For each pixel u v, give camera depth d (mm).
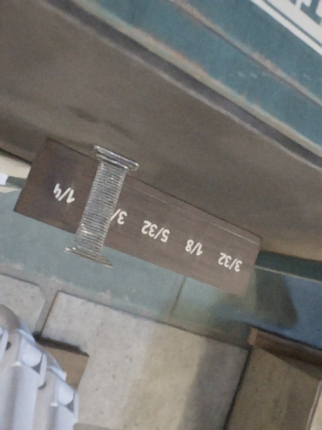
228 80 90
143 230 216
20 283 560
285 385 629
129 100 108
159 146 139
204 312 689
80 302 597
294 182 124
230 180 148
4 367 123
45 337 578
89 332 605
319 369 723
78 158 200
